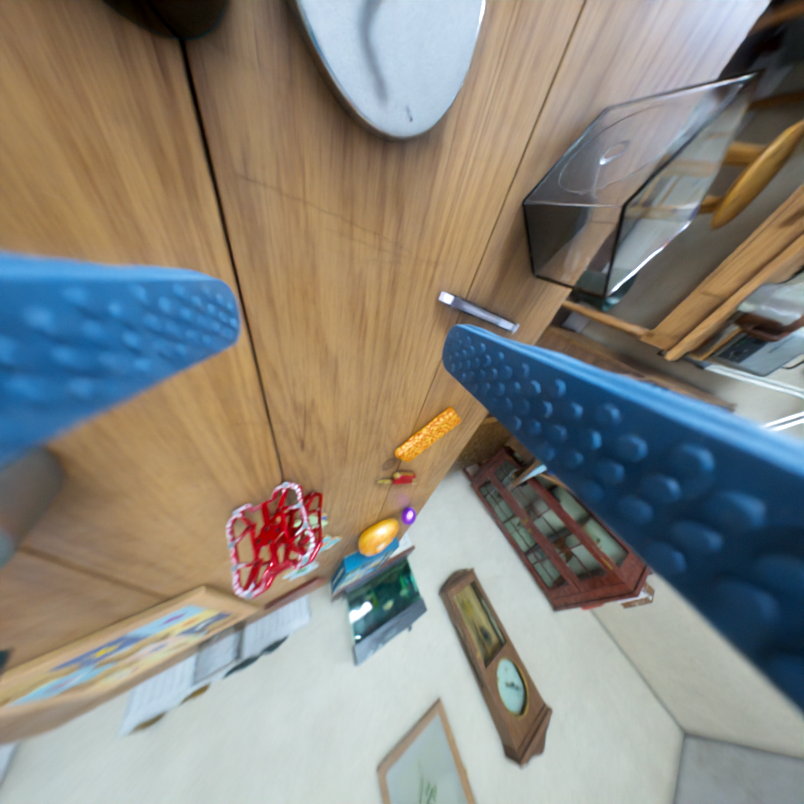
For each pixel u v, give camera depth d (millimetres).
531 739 1125
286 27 78
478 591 1632
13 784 812
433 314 195
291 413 194
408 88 93
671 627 1407
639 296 1379
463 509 2221
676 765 1289
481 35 100
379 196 122
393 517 591
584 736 1278
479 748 1149
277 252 118
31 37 62
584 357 1289
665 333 966
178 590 312
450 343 75
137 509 187
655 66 144
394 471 387
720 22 144
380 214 128
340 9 74
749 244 773
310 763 995
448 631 1471
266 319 136
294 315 142
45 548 171
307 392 187
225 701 1055
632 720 1383
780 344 887
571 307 1268
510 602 1701
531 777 1124
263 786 929
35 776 831
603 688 1463
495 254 183
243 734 1005
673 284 1255
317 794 947
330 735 1062
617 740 1301
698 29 141
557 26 110
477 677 1321
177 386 138
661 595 1432
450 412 312
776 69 937
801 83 905
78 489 152
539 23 106
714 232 1120
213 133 85
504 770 1118
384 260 145
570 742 1247
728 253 1092
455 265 172
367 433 270
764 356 919
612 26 120
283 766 973
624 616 1618
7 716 325
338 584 658
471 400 342
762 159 743
